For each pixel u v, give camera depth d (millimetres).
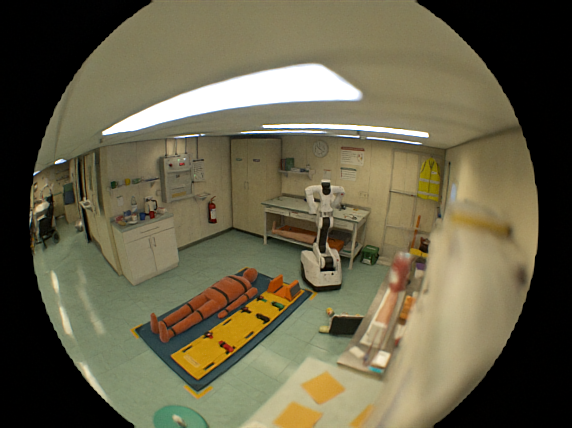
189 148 4059
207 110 798
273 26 185
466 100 313
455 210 443
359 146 3903
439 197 3343
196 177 4274
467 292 183
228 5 132
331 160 4254
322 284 3179
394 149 3561
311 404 836
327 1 125
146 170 3434
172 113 782
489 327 118
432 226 3488
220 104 692
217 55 265
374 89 434
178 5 109
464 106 364
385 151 3678
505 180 434
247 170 4721
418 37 152
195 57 260
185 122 1240
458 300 210
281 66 333
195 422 860
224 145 4745
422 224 3609
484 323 125
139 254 3046
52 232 4137
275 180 4782
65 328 1697
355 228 3623
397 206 3793
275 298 2971
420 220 3615
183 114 852
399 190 3710
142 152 3295
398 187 3708
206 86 439
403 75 299
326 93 521
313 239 4133
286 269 3832
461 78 215
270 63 317
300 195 4790
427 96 391
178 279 3382
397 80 335
